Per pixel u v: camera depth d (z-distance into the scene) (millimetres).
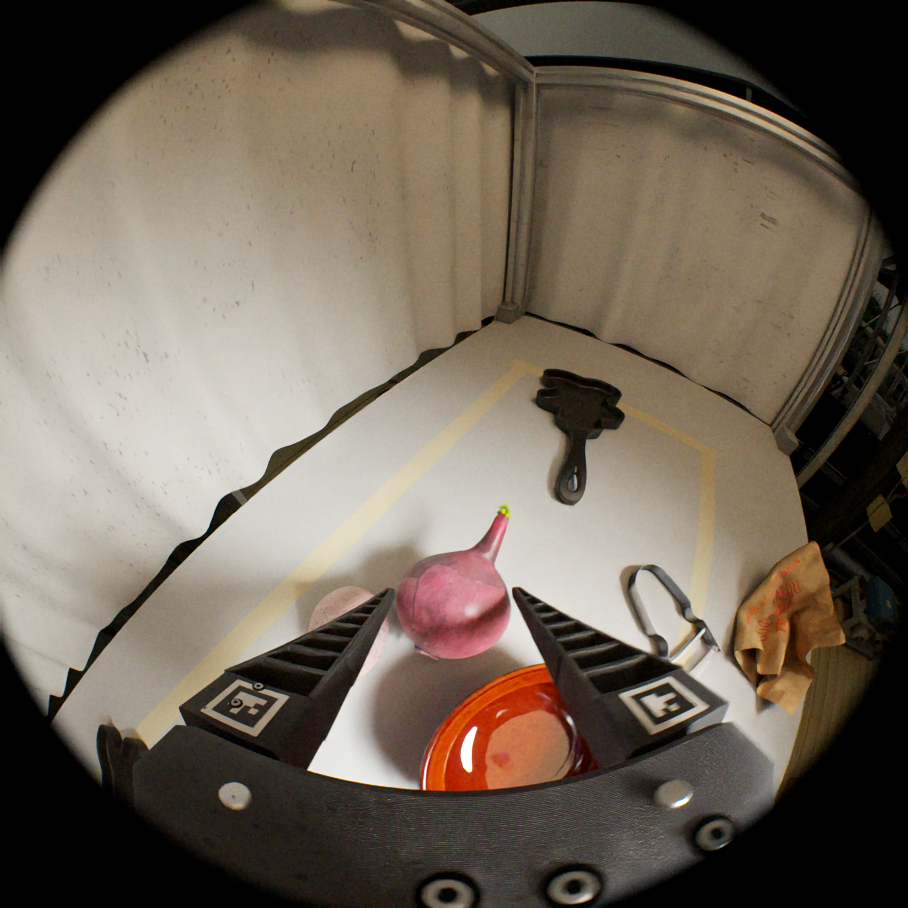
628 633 192
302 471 324
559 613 117
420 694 171
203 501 261
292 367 296
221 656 170
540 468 324
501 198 434
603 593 221
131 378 153
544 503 292
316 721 50
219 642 179
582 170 358
